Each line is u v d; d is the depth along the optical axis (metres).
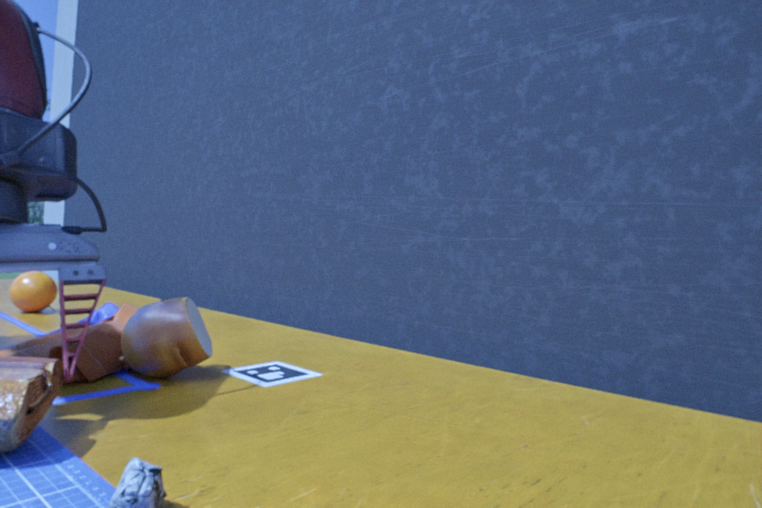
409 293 0.858
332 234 0.977
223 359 0.650
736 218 0.570
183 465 0.333
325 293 0.985
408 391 0.551
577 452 0.397
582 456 0.389
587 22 0.681
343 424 0.434
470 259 0.787
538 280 0.717
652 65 0.629
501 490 0.325
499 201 0.758
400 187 0.876
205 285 1.250
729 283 0.572
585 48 0.682
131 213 1.517
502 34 0.761
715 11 0.586
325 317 0.983
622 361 0.644
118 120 1.596
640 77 0.638
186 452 0.354
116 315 0.609
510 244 0.746
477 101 0.786
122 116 1.578
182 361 0.525
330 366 0.648
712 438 0.444
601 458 0.387
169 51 1.401
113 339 0.547
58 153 0.399
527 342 0.725
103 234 1.642
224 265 1.201
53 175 0.393
